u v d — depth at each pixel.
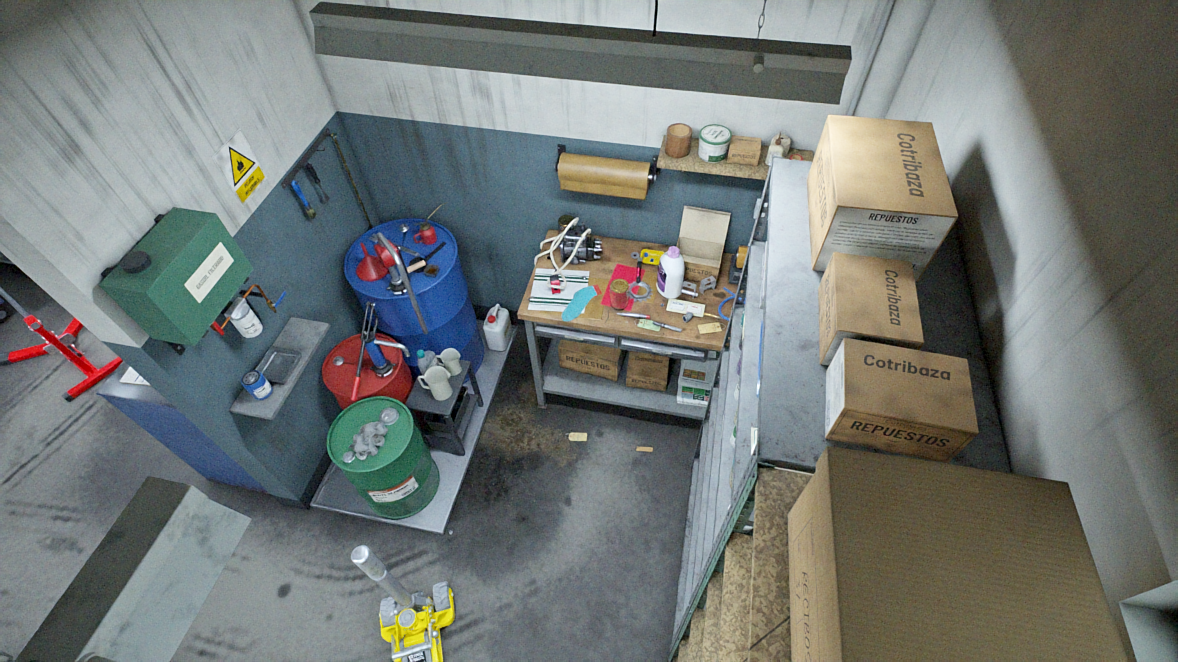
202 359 2.308
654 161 2.706
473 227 3.304
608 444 3.376
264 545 3.076
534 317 2.826
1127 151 0.969
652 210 2.940
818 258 1.414
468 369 3.173
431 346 3.258
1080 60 1.135
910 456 1.148
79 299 1.857
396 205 3.299
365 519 3.145
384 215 3.383
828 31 2.139
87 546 3.098
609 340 2.833
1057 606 0.746
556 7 2.275
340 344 3.118
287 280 2.720
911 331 1.179
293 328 2.742
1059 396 1.035
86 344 3.894
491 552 3.026
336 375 3.019
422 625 2.641
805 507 0.970
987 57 1.527
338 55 1.460
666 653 2.734
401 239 3.177
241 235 2.404
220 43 2.168
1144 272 0.891
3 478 3.339
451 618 2.801
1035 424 1.088
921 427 1.071
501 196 3.081
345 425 2.844
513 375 3.674
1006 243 1.286
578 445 3.376
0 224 1.616
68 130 1.709
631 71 1.347
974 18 1.648
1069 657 0.713
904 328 1.184
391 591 2.427
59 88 1.670
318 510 3.181
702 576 1.805
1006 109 1.383
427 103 2.736
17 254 1.721
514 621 2.829
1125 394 0.890
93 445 3.449
